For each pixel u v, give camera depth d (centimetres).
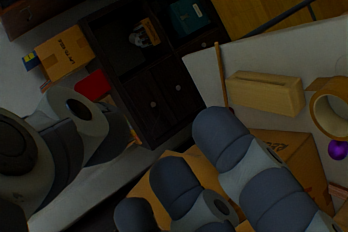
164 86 153.1
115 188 173.2
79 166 8.4
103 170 170.9
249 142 10.8
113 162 175.2
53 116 8.2
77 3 161.3
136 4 155.4
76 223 168.0
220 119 11.5
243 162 10.4
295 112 49.9
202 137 11.6
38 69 158.5
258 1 136.4
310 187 54.9
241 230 44.0
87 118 9.3
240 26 158.2
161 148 186.6
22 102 154.9
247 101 58.8
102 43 176.4
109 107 11.6
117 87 141.1
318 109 45.4
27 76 155.6
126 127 11.7
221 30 168.3
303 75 48.6
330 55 41.3
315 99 43.3
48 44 126.3
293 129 59.0
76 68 134.2
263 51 53.6
